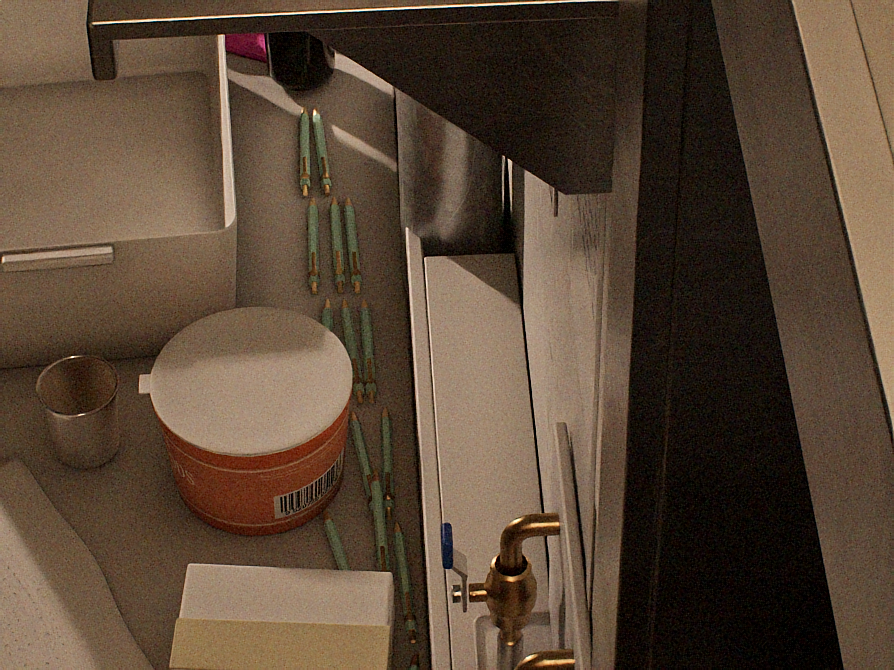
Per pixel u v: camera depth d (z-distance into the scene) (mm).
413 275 2373
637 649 1362
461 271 2376
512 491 2189
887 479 610
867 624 643
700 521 1288
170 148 2635
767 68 763
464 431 2238
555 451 1832
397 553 2251
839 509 676
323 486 2266
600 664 1454
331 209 2560
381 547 2246
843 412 665
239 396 2233
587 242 1612
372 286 2494
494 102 1354
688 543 1299
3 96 2698
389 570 2239
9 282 2334
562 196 1819
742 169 1129
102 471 2333
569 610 1763
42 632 2199
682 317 1189
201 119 2666
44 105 2687
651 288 1181
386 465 2321
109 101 2689
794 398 742
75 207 2576
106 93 2698
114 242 2310
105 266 2332
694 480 1267
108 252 2302
